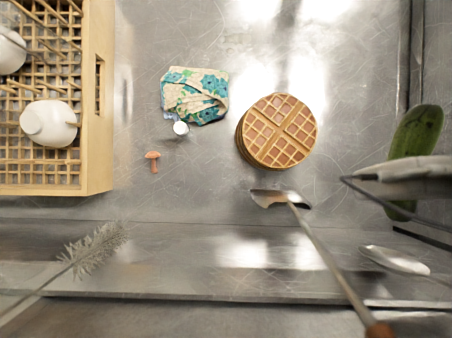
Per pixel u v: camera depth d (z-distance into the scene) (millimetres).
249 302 273
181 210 519
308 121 445
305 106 445
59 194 419
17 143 519
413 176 169
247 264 318
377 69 519
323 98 519
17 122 449
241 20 519
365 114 519
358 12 519
